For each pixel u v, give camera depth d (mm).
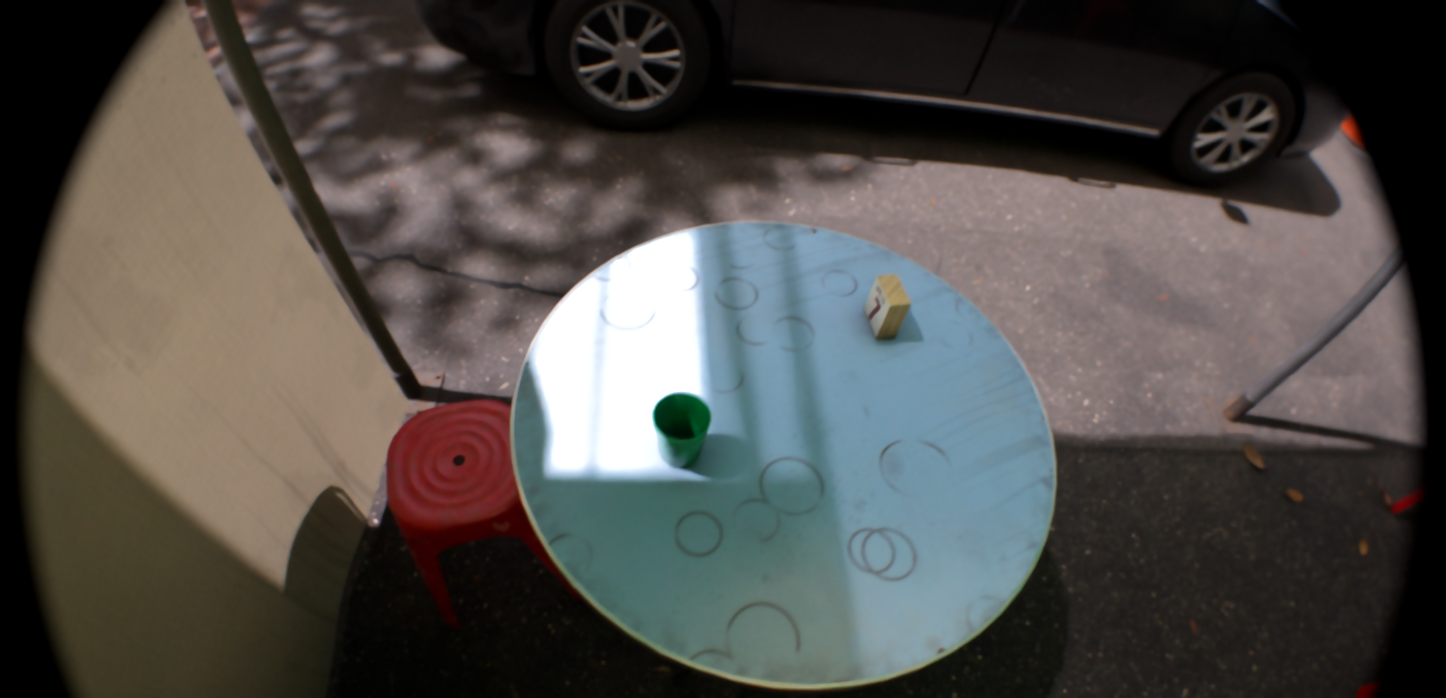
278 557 1129
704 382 900
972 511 819
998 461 865
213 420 933
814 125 2590
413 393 1682
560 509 776
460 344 1824
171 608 832
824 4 2010
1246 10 1903
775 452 845
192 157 810
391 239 2043
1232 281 2305
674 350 927
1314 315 2260
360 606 1394
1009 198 2432
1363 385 2077
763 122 2571
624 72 2239
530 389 870
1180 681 1435
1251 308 2228
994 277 2162
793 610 730
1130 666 1451
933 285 1047
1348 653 1486
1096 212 2446
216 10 787
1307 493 1775
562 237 2100
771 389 902
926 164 2504
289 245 1101
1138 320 2116
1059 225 2369
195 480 897
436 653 1356
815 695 1374
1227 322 2165
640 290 988
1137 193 2563
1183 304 2191
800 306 996
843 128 2597
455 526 1059
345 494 1366
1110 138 2801
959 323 1003
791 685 684
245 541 1026
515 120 2461
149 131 708
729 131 2515
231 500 990
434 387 1729
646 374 899
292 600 1165
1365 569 1638
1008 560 785
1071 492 1710
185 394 865
